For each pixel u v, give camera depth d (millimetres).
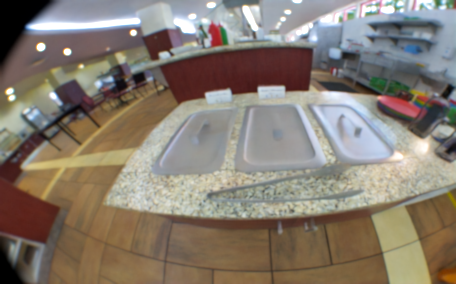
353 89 2372
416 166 248
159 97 2662
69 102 2340
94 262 373
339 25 2701
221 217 198
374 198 205
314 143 305
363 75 2385
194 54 533
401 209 718
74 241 424
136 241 579
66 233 441
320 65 4056
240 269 535
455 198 685
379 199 203
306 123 363
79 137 1750
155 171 256
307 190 226
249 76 711
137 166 271
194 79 682
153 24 1558
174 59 532
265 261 571
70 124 2976
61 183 834
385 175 238
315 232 681
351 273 485
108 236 555
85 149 1358
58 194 708
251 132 348
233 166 267
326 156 280
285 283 478
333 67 3389
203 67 626
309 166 259
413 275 389
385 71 2134
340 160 267
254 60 626
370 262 513
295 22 5210
